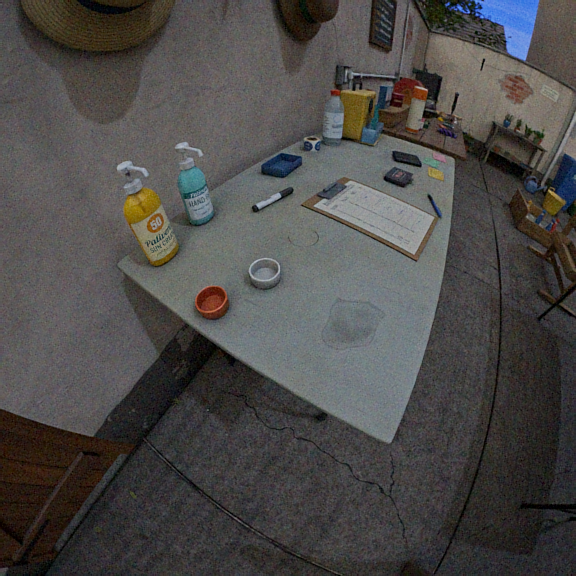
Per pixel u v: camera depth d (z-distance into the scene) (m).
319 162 0.756
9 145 0.184
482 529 0.562
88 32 0.163
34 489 0.375
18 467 0.329
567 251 1.269
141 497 0.711
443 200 0.634
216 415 0.961
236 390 1.031
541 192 2.676
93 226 0.421
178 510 0.701
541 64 2.029
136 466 0.793
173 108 0.439
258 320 0.391
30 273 0.320
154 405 0.885
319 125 1.045
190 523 0.672
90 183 0.369
